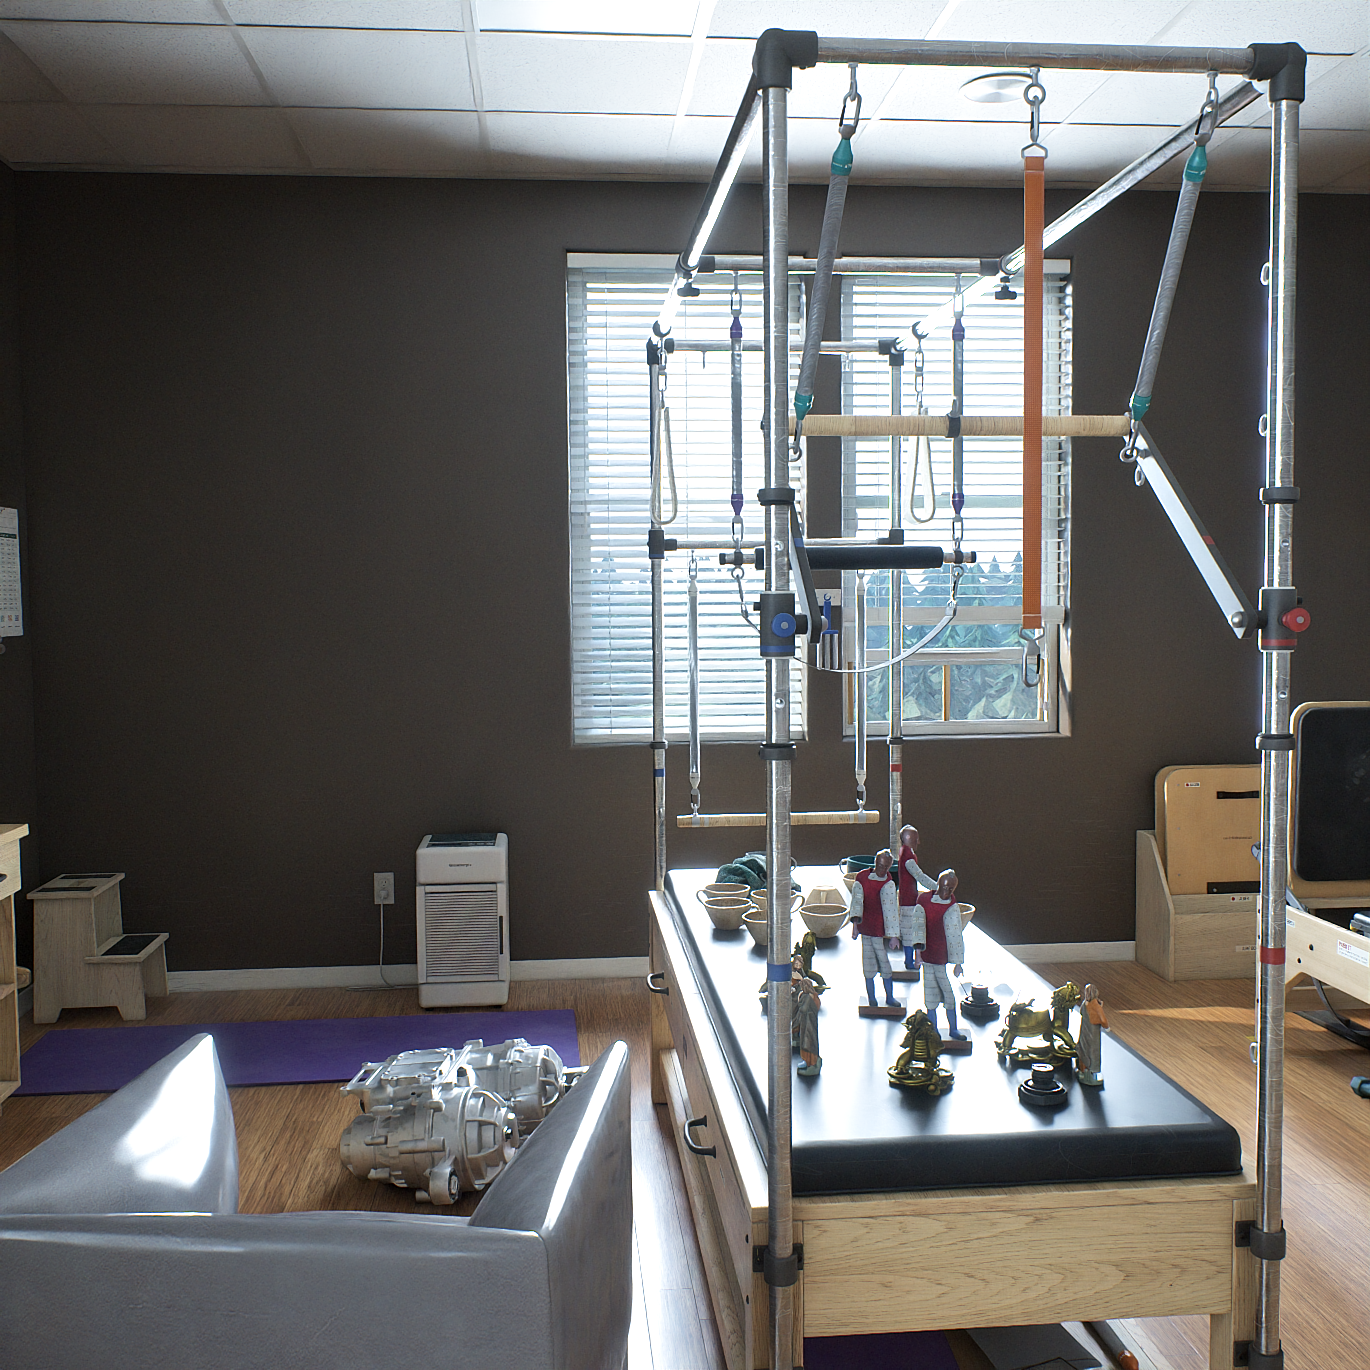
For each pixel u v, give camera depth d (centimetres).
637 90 416.6
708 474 521.5
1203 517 532.5
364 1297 149.5
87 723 499.8
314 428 501.0
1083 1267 193.7
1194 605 534.1
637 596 523.3
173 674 501.5
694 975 301.8
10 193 483.3
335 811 509.5
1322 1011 456.9
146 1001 495.7
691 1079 277.1
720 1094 231.6
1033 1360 222.3
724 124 447.3
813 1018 220.9
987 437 537.5
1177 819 520.4
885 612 528.5
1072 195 520.8
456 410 505.1
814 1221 189.8
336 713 507.5
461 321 503.4
